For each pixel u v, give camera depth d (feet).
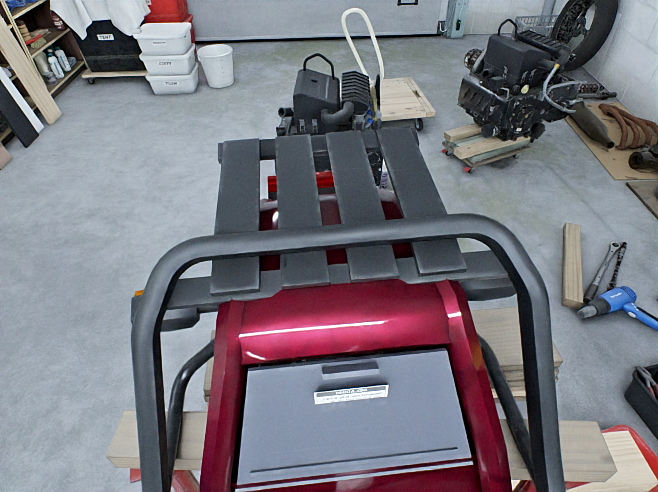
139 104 11.270
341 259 1.274
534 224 7.404
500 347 2.225
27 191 8.579
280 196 1.399
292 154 1.557
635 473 2.445
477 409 1.217
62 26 12.059
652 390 4.793
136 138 9.981
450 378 1.193
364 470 1.287
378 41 14.112
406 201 1.367
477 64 8.185
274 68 12.739
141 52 11.740
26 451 4.889
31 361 5.742
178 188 8.494
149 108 11.083
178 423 1.732
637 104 9.951
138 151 9.558
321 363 1.153
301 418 1.193
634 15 9.999
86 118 10.787
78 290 6.631
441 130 9.814
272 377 1.152
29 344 5.939
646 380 4.839
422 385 1.193
